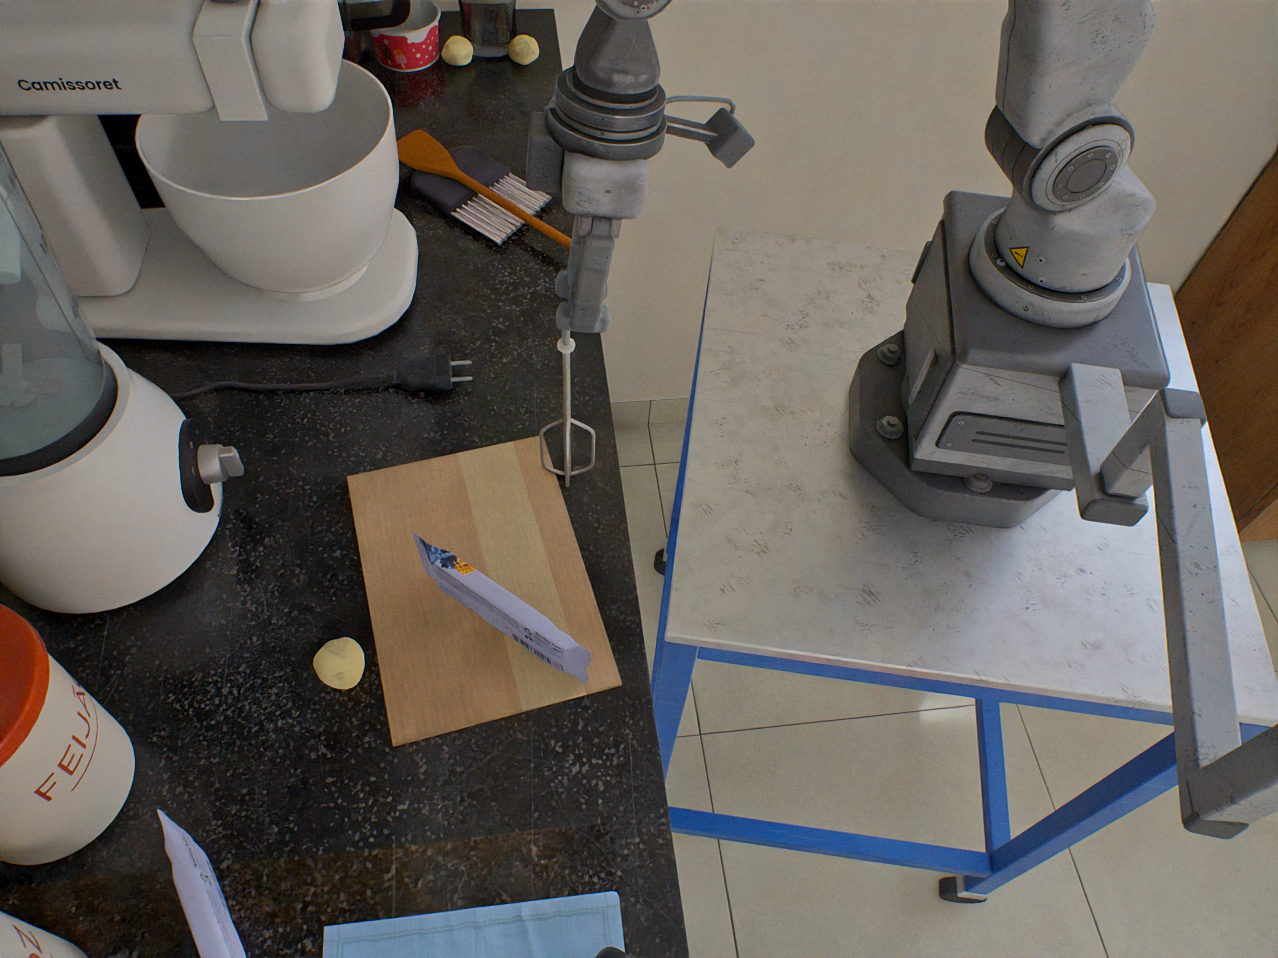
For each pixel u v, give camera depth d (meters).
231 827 0.626
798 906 1.458
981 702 1.444
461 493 0.780
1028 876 1.498
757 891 1.468
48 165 0.733
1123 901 1.483
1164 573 0.539
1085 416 0.696
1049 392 0.754
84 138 0.767
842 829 1.527
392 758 0.658
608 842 0.633
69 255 0.805
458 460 0.799
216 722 0.666
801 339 1.020
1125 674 0.814
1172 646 0.510
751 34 1.291
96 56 0.660
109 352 0.659
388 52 1.100
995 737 1.412
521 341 0.884
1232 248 1.682
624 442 1.950
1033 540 0.888
